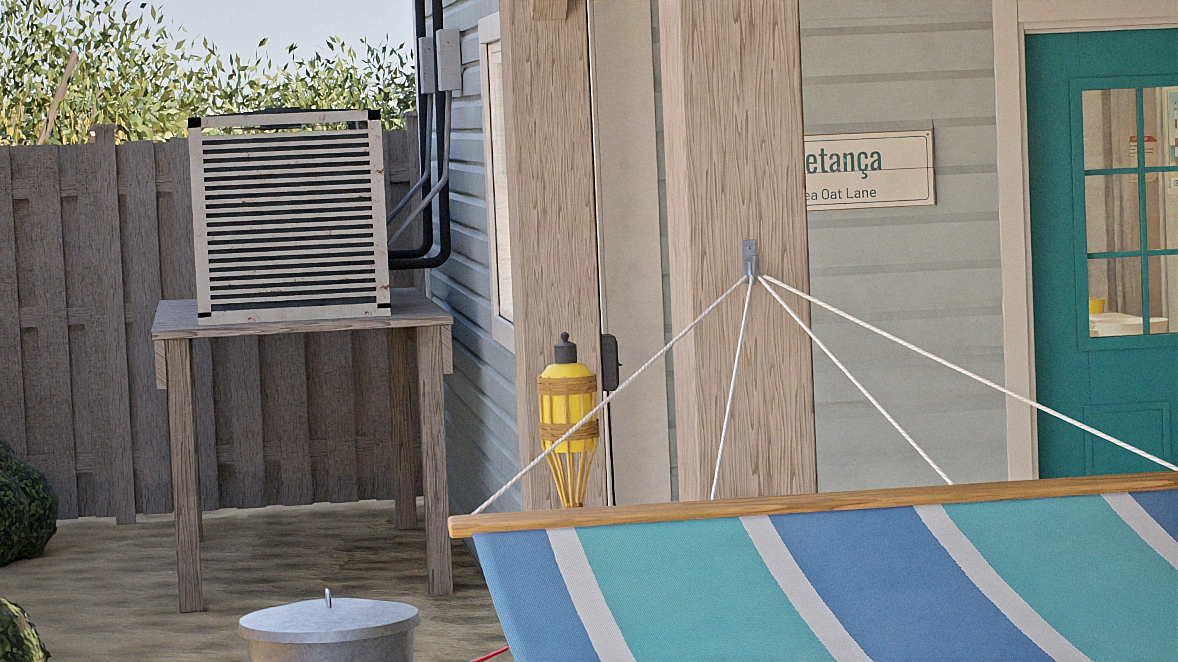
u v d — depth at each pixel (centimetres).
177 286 1373.4
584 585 383.4
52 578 1213.4
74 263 1366.2
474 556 1208.6
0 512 1242.8
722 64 468.6
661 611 371.7
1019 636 356.3
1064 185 786.6
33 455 1369.4
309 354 1383.8
